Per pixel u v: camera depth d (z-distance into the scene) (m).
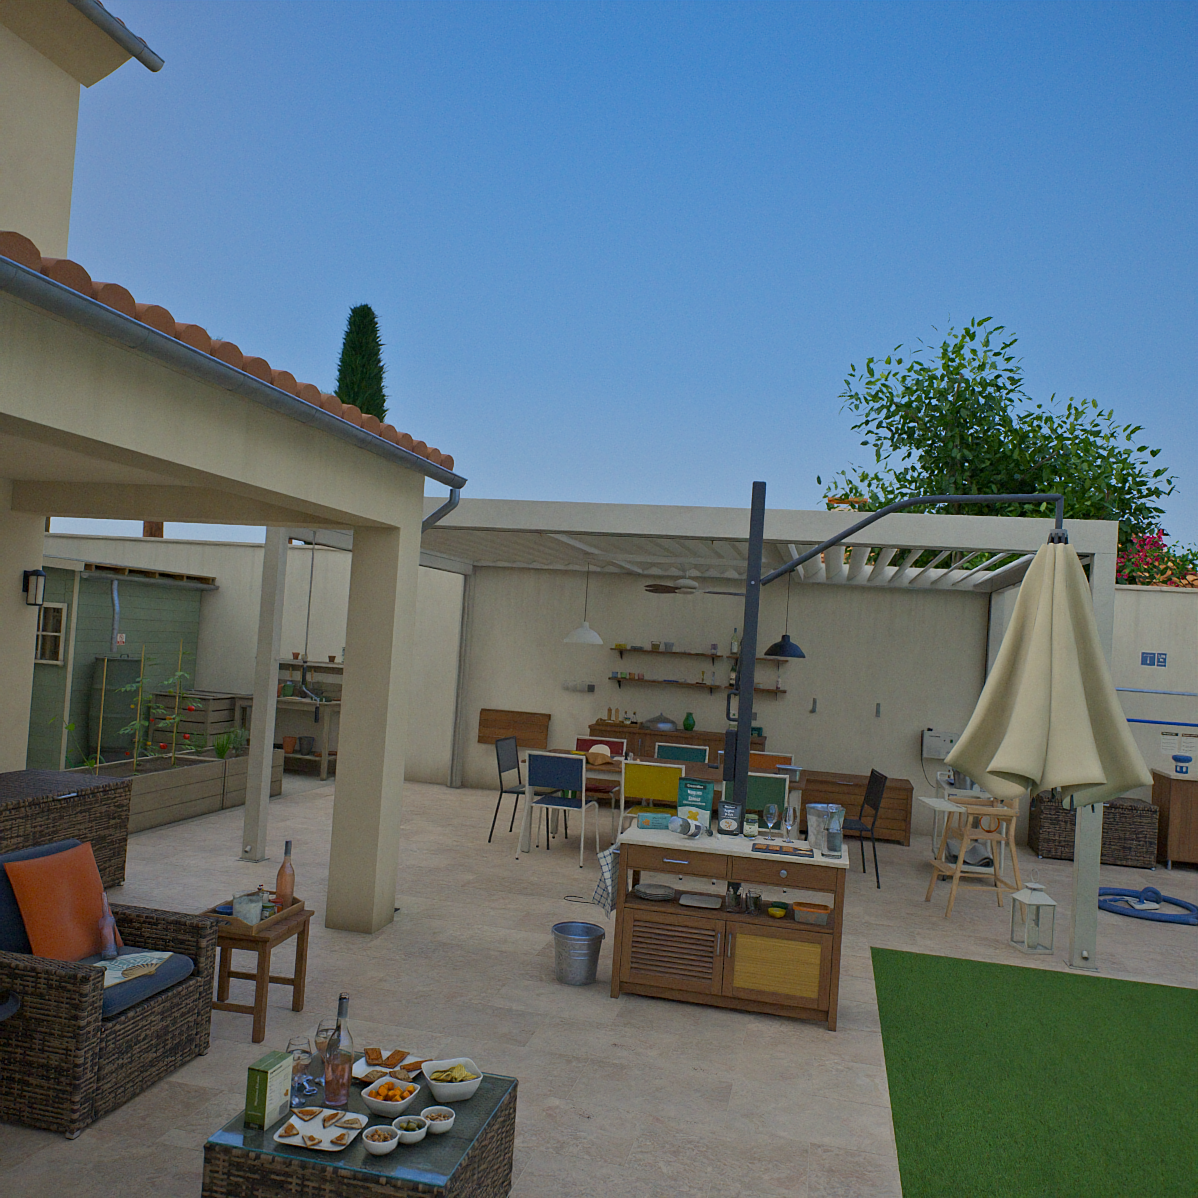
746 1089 4.109
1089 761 5.069
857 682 10.474
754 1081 4.191
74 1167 3.219
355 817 5.864
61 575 10.259
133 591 11.007
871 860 8.836
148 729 11.387
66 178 6.780
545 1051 4.351
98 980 3.450
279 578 7.408
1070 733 5.170
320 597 11.899
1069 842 9.390
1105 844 9.320
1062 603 5.378
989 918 7.109
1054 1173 3.593
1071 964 6.104
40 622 10.302
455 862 7.724
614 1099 3.943
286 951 5.421
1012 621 5.601
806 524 6.526
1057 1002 5.466
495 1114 2.998
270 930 4.324
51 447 5.012
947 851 8.423
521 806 10.378
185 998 3.938
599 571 11.012
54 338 3.232
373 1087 2.992
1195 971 6.165
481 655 11.418
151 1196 3.089
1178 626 9.811
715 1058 4.397
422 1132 2.763
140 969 3.784
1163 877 8.941
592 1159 3.480
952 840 10.075
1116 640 9.932
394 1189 2.605
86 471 5.845
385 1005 4.752
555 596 11.248
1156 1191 3.523
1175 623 9.818
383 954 5.478
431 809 9.873
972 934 6.665
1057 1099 4.228
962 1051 4.680
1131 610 9.912
